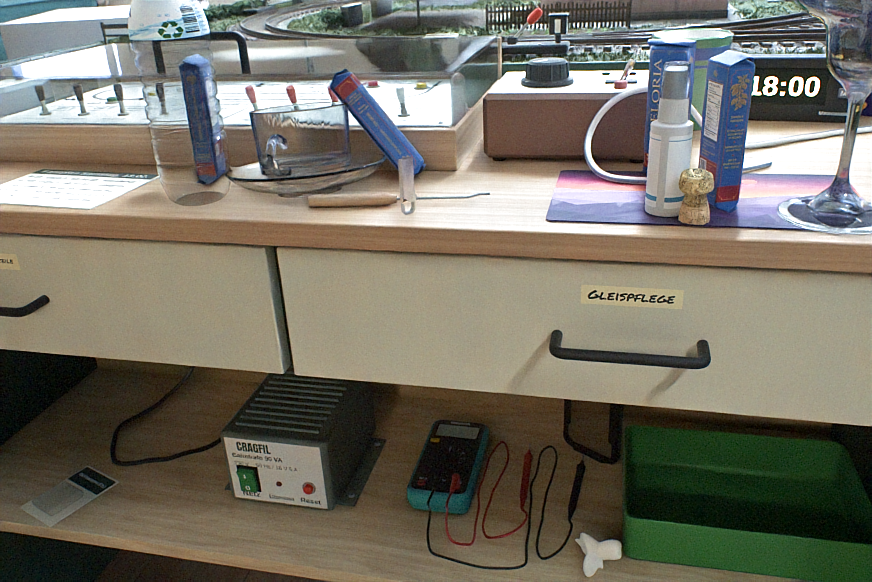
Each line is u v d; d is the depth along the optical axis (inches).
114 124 31.51
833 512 35.60
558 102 27.84
